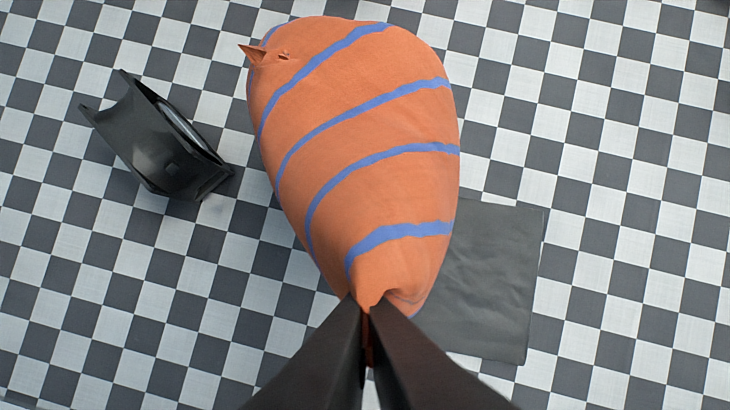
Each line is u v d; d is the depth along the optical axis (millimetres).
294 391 57
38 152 338
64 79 344
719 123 319
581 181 318
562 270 311
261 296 317
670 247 310
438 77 169
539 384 302
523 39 333
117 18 349
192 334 316
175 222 327
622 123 322
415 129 145
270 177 153
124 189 331
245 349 313
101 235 328
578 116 324
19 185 335
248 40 342
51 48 348
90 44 347
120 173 333
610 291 308
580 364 303
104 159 335
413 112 152
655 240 311
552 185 319
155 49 344
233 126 334
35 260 327
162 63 343
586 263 311
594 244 312
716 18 329
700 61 326
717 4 330
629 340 304
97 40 347
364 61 159
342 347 69
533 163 321
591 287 309
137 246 326
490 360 306
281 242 322
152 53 344
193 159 265
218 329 316
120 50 345
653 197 315
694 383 298
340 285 109
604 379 301
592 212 315
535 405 301
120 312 320
